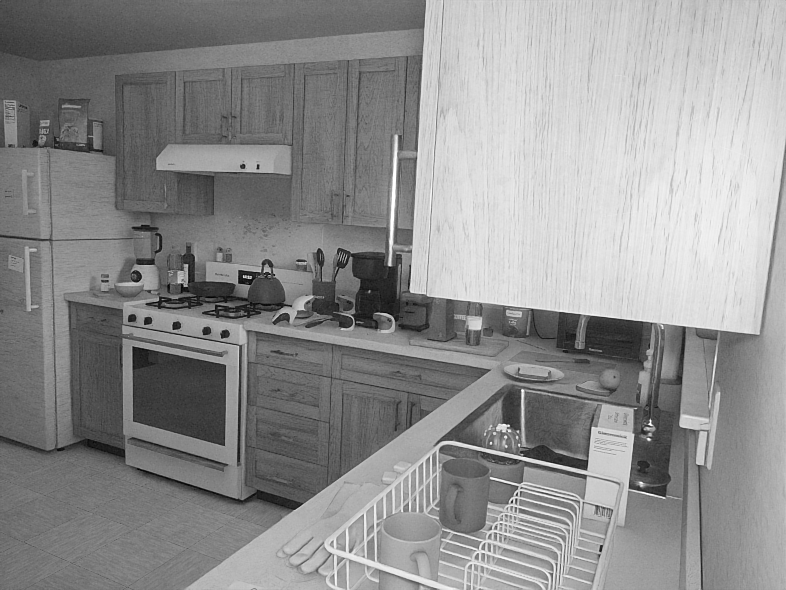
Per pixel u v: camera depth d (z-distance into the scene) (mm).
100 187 3472
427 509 1064
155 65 3714
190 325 2917
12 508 2809
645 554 1002
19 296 3316
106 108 3930
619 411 1183
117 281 3643
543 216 542
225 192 3573
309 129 2940
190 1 2737
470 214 571
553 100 529
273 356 2791
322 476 2731
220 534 2684
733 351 719
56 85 4110
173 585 2312
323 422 2699
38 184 3155
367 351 2565
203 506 2921
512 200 553
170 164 3158
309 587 868
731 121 473
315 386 2699
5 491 2964
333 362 2644
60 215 3271
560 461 1801
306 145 2957
